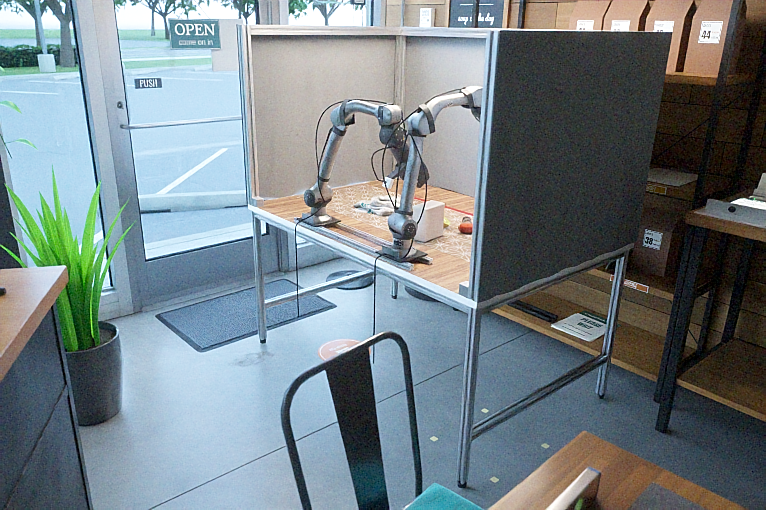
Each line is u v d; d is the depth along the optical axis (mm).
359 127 3197
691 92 2662
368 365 1360
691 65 2421
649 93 2205
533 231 1976
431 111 2057
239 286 3793
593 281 3229
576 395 2725
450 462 2295
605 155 2124
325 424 2500
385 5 3944
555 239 2062
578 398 2704
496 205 1812
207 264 3676
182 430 2450
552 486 1092
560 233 2076
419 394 2714
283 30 2728
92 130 3057
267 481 2185
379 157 3333
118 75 3066
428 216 2375
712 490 2176
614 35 1962
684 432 2487
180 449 2341
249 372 2863
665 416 2453
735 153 2581
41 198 2319
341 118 2317
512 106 1739
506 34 1638
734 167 2595
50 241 2338
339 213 2764
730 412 2622
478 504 2095
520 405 2266
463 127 3022
